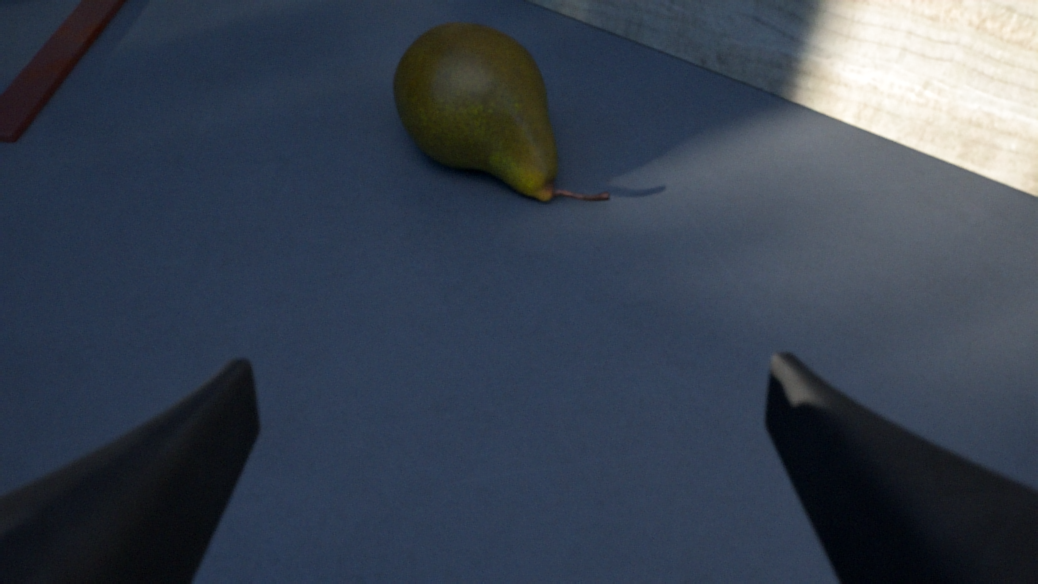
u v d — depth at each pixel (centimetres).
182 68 56.3
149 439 10.9
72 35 57.5
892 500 9.7
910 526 9.2
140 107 53.1
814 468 11.9
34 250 44.0
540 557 33.5
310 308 42.0
